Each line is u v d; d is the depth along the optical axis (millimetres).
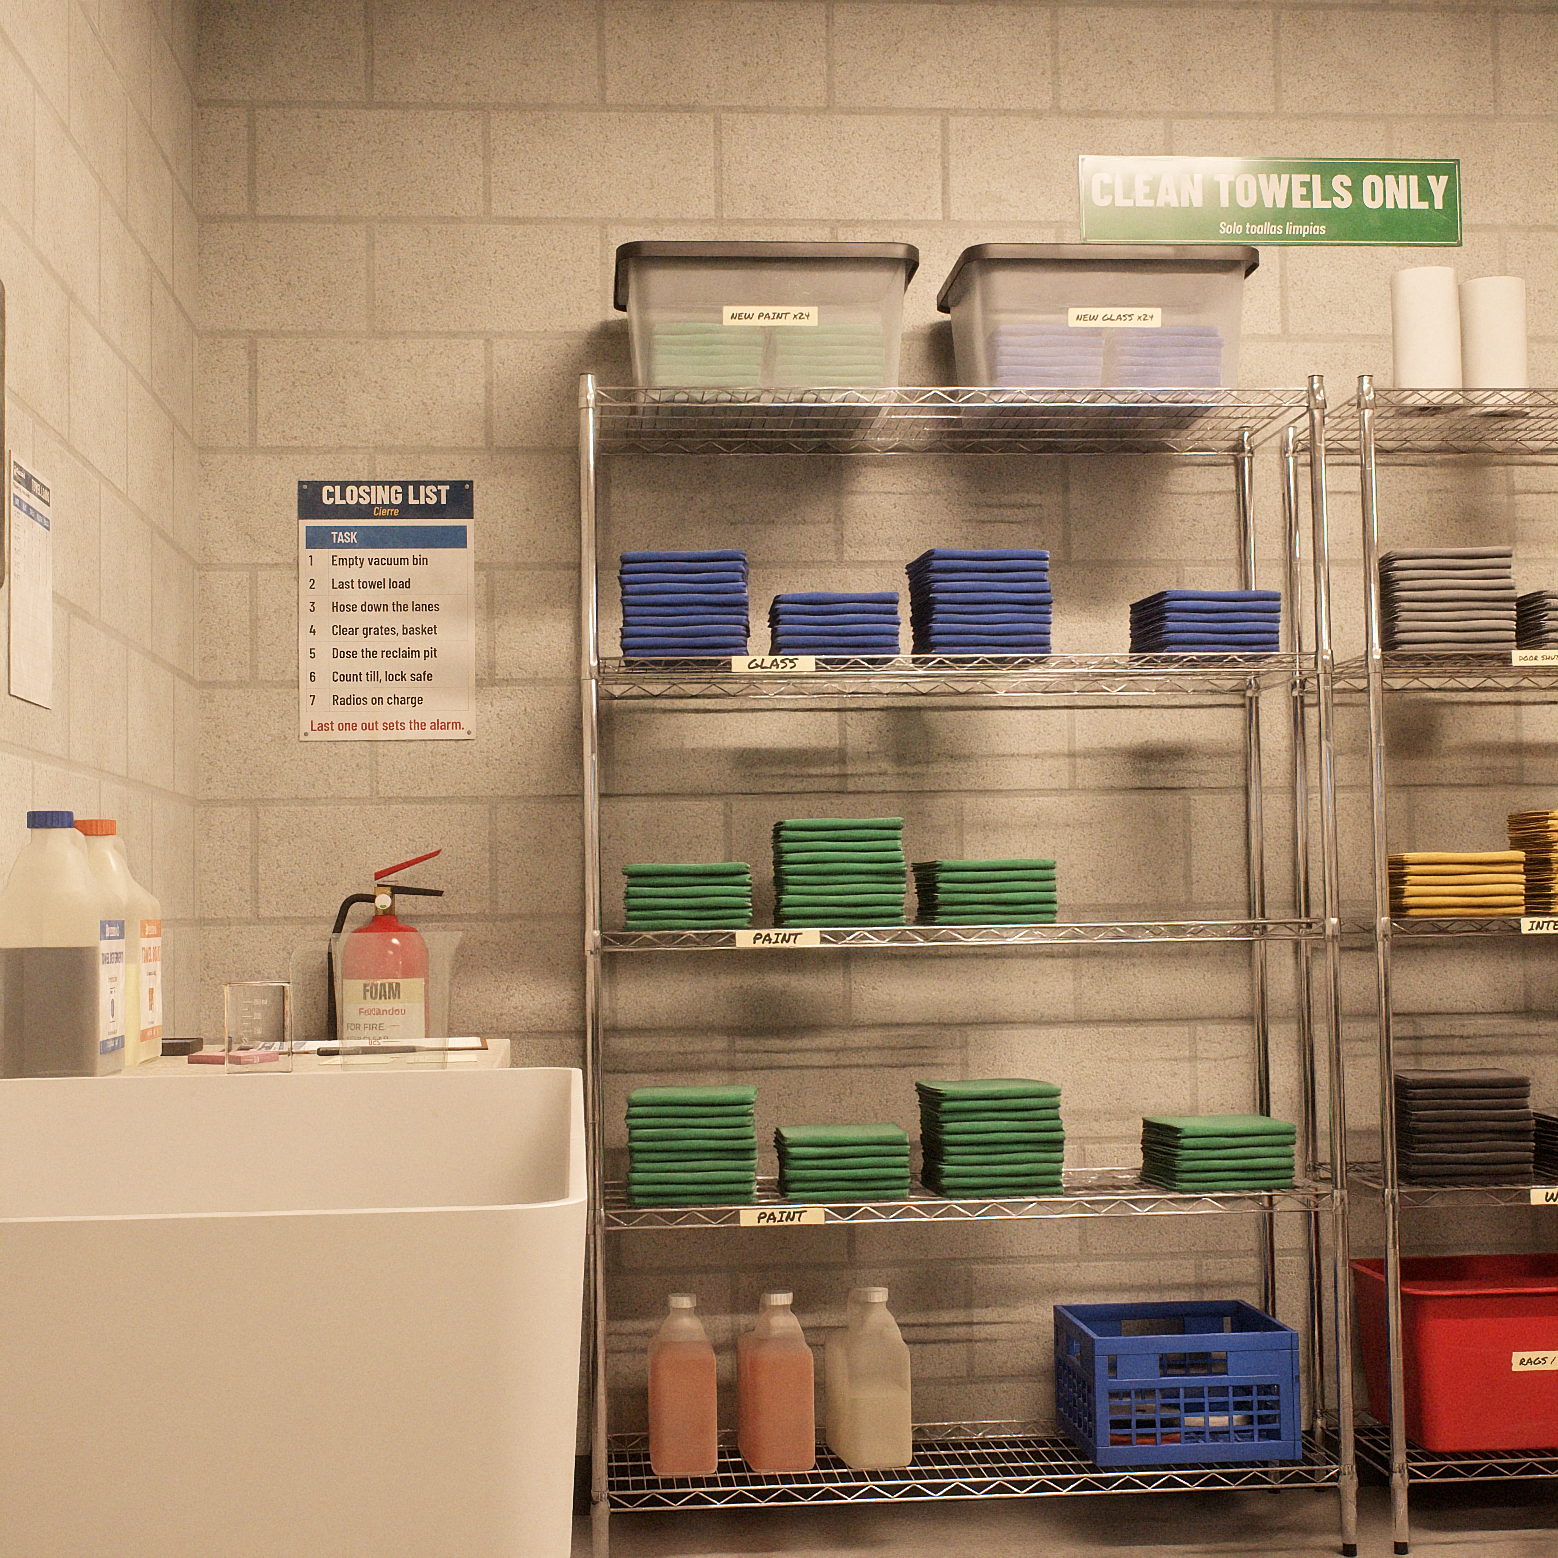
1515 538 4370
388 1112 1903
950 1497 3751
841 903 3814
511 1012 4173
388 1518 1005
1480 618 3927
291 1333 1002
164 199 3861
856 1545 3904
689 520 4249
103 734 3310
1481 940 4321
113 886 2776
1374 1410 4131
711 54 4301
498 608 4212
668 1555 3862
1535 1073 4315
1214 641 3888
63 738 3050
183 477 4019
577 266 4259
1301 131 4382
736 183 4291
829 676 4126
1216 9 4382
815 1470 3840
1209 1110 4263
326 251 4224
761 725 4238
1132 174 4348
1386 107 4398
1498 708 4349
